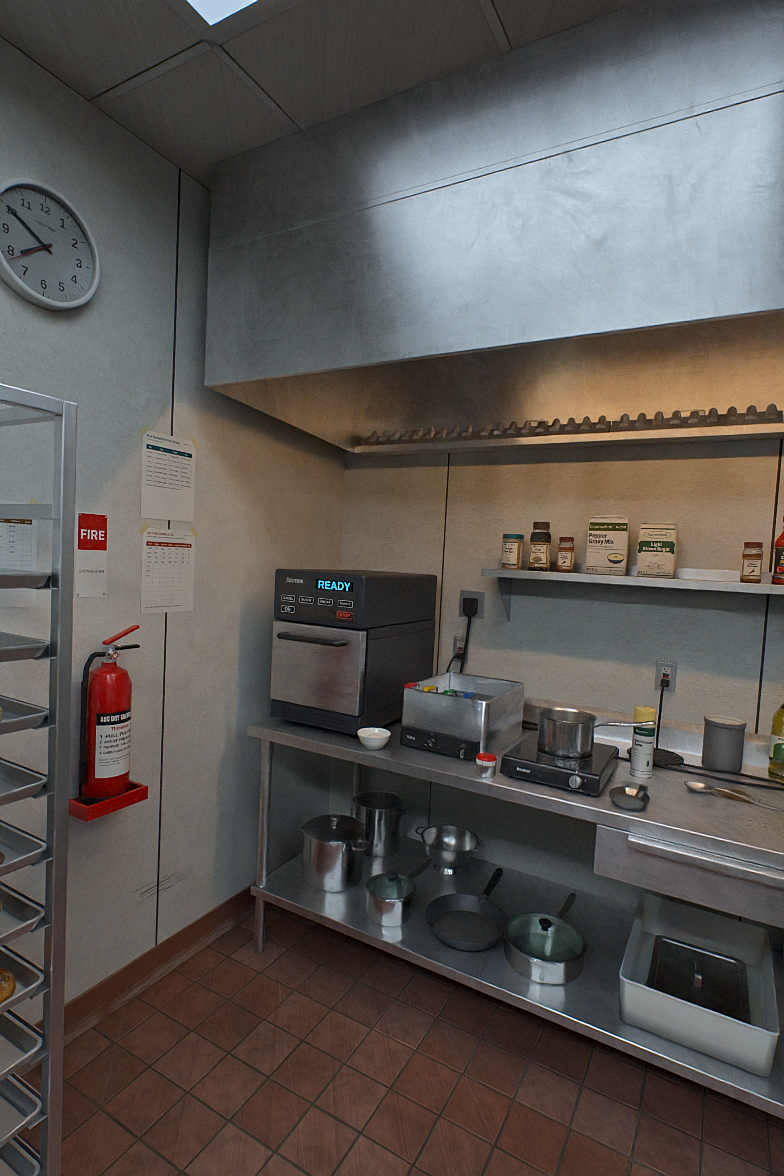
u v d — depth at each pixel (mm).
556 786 1753
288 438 2508
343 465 2871
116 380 1805
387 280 1606
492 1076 1782
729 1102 1735
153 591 1974
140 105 1677
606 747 1942
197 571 2132
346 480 2880
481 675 2565
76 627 1750
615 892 2317
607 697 2314
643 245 1296
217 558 2210
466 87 1489
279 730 2163
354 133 1651
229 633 2291
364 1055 1833
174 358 1982
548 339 1401
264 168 1809
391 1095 1701
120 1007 1970
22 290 1523
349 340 1670
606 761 1801
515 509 2475
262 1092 1691
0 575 899
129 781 1855
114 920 1936
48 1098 1032
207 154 1872
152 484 1941
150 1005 1990
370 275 1632
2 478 1545
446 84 1515
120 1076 1717
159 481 1963
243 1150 1524
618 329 1325
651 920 2094
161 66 1535
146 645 1967
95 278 1681
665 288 1277
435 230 1535
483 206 1470
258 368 1833
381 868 2436
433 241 1538
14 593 1591
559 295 1386
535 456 2429
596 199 1341
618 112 1318
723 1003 1713
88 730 1721
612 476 2286
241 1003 2017
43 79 1563
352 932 2039
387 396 2725
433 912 2111
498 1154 1548
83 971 1851
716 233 1228
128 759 1788
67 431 974
